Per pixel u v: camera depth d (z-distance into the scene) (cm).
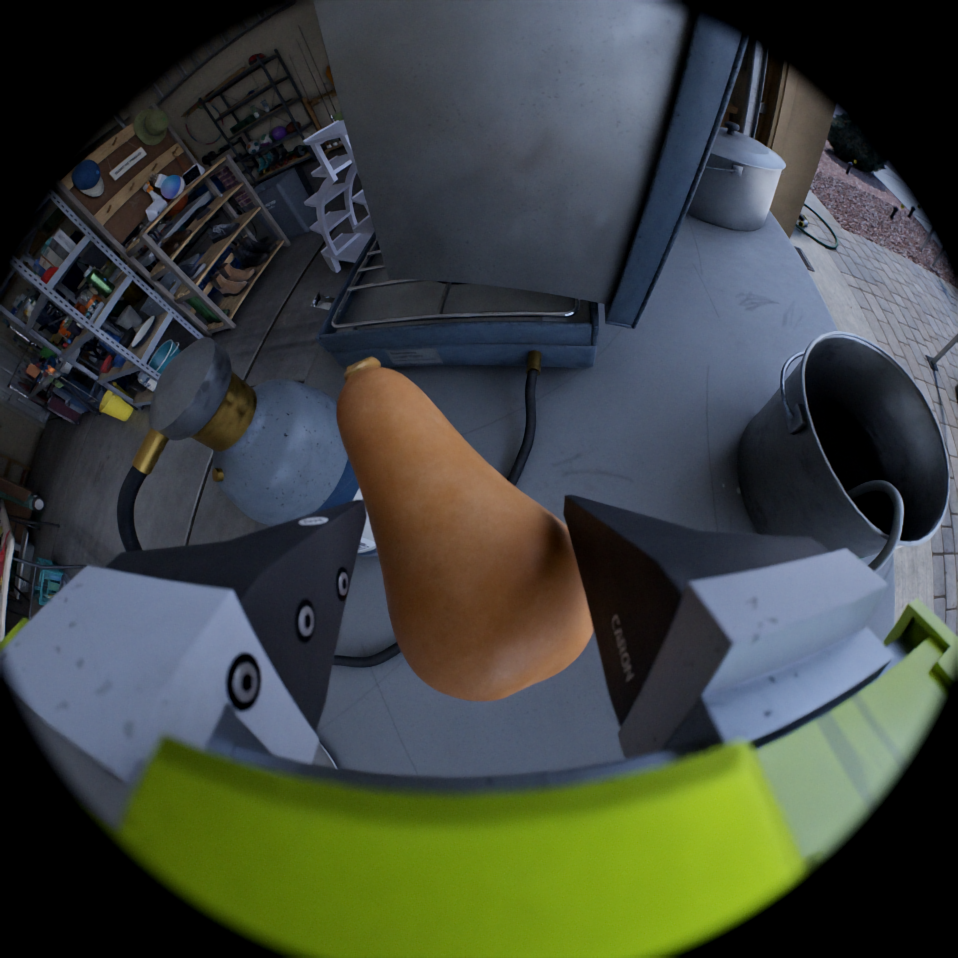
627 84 10.1
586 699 25.2
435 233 23.1
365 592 32.4
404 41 9.2
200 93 195.4
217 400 13.6
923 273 97.4
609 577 6.6
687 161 12.8
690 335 34.8
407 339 34.2
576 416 34.2
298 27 149.4
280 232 201.1
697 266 38.3
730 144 29.0
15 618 187.0
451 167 17.5
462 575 8.4
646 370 34.4
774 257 36.7
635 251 20.1
